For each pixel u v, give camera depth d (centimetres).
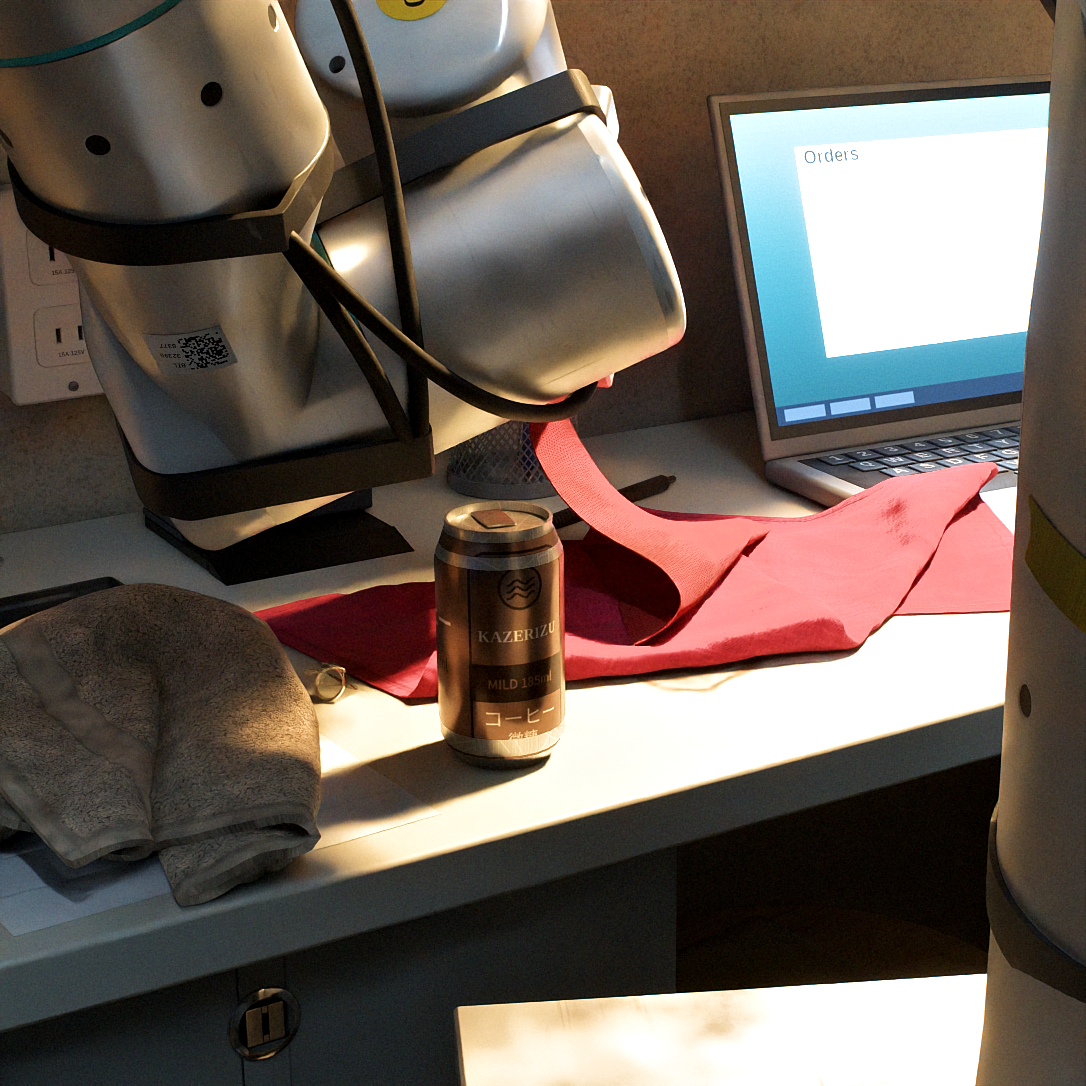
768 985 124.3
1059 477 47.3
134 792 79.7
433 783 87.0
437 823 83.3
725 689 96.5
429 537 119.2
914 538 110.8
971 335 134.7
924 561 109.5
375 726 92.9
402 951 84.2
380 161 75.9
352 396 76.5
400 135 79.8
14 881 78.8
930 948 128.5
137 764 81.3
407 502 125.9
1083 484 46.5
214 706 84.5
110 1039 78.4
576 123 78.2
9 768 81.6
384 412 76.1
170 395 75.3
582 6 131.8
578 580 108.2
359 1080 84.7
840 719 92.9
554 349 77.7
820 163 130.3
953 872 163.8
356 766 88.7
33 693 86.5
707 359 143.7
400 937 83.9
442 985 85.6
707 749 90.0
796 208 129.3
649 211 76.9
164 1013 79.3
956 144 134.8
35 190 69.8
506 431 124.7
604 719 93.3
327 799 85.5
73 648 87.4
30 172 68.9
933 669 98.5
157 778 82.8
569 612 105.4
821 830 155.4
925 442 130.7
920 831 160.7
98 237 69.2
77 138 66.3
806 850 155.2
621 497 110.4
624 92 134.9
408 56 78.2
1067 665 47.9
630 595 105.8
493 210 76.7
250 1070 81.9
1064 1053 50.2
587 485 107.9
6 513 121.3
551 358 78.0
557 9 130.9
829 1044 69.0
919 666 98.9
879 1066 67.6
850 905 159.0
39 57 64.0
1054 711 48.6
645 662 97.5
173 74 65.4
